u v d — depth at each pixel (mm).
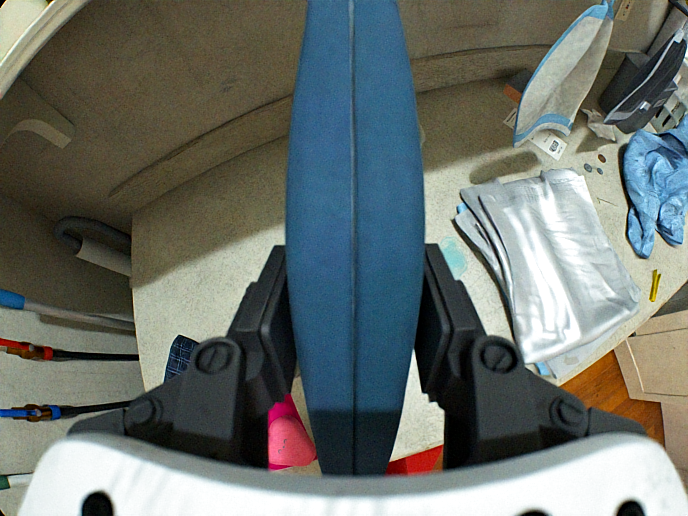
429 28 428
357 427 90
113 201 555
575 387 1047
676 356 607
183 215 565
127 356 602
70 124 321
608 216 423
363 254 62
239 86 446
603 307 351
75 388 421
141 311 511
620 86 401
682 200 318
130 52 286
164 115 429
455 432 58
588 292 371
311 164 54
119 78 315
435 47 476
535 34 452
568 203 420
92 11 189
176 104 421
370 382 78
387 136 51
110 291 659
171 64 345
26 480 171
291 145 55
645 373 810
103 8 197
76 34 203
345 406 84
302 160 54
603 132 473
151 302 513
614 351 1035
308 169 55
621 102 294
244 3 300
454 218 454
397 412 87
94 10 190
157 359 473
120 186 518
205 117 478
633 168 397
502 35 457
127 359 603
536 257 397
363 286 65
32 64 186
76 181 441
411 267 63
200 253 527
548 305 376
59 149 351
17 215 366
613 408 952
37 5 64
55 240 487
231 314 479
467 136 520
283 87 484
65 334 451
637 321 354
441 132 531
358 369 77
